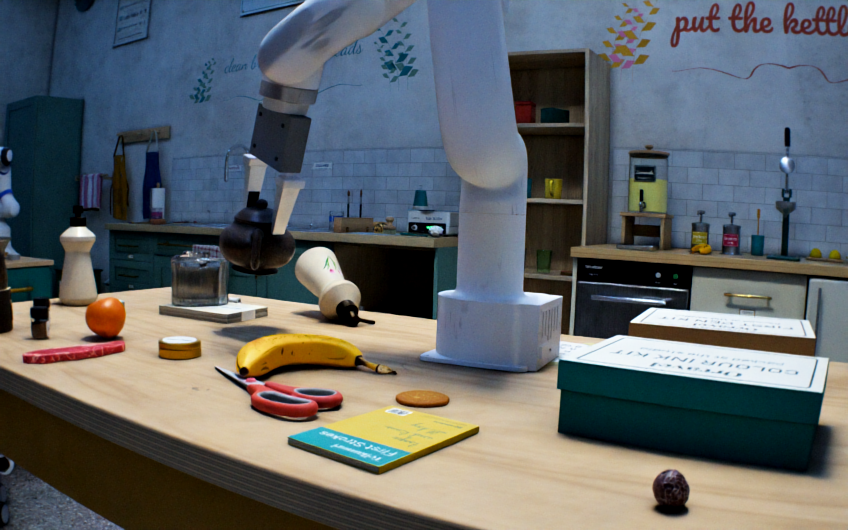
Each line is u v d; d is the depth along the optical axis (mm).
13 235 5311
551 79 3371
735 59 2916
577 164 3339
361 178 3993
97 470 673
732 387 481
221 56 4536
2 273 851
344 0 786
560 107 3360
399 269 3889
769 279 2425
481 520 395
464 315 809
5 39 5261
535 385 727
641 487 443
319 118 4131
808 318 2318
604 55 3241
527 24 3430
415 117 3799
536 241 3476
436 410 627
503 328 790
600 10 3228
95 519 2069
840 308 2250
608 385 538
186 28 4716
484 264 818
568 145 3355
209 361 780
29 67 5547
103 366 718
